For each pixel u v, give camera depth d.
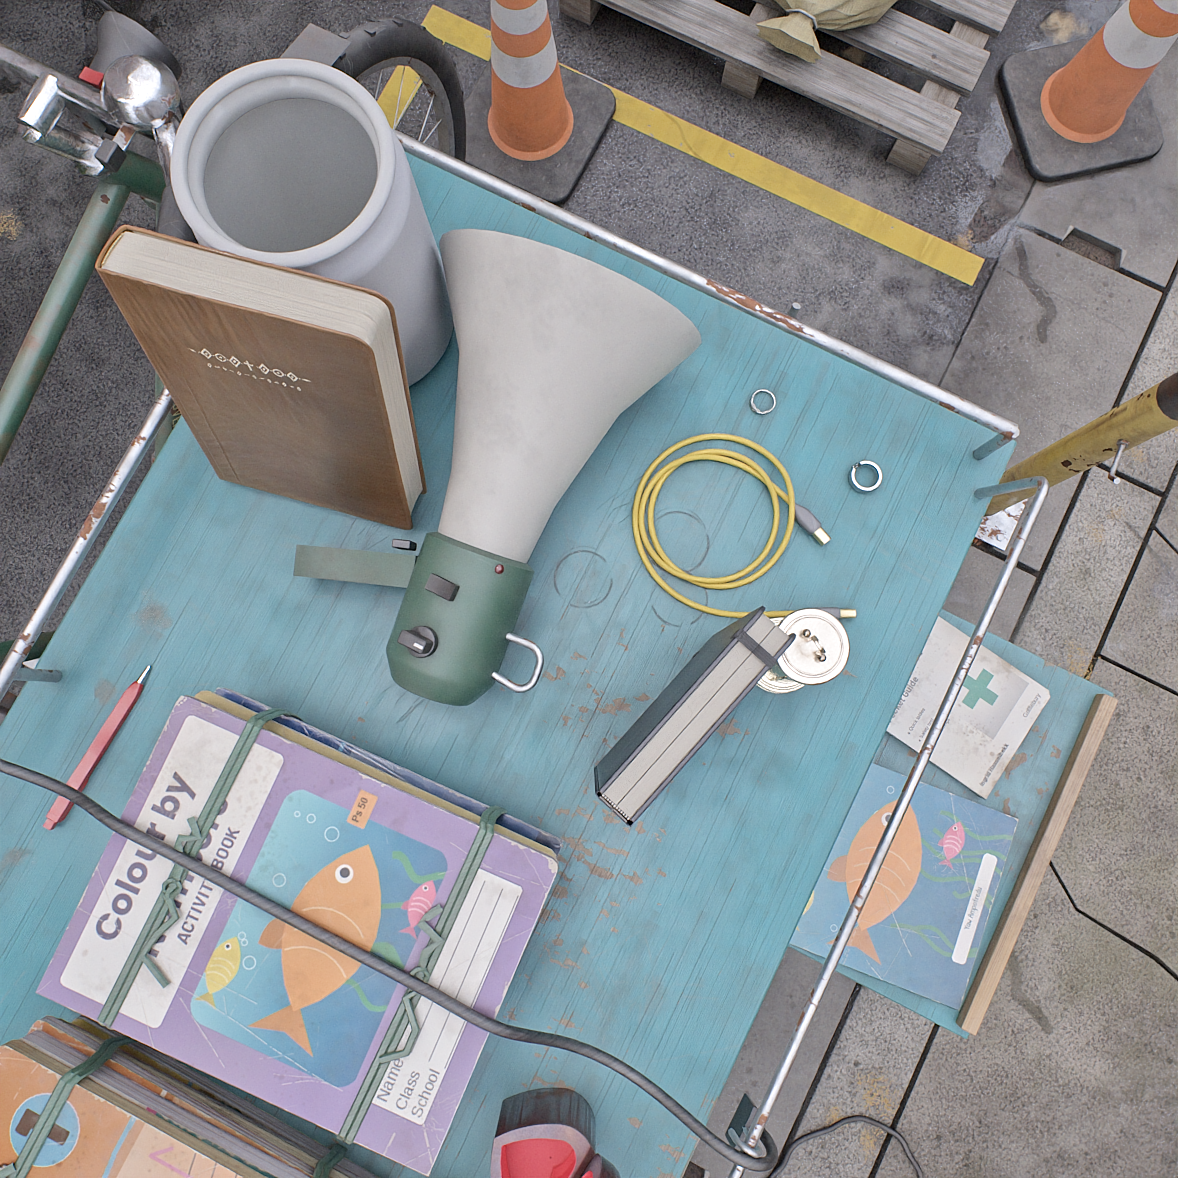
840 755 0.692
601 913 0.678
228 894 0.583
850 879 1.006
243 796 0.590
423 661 0.620
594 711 0.697
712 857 0.683
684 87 1.772
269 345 0.524
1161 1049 1.542
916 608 0.706
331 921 0.580
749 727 0.695
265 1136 0.621
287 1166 0.599
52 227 1.742
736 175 1.747
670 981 0.671
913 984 0.992
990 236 1.729
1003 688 1.025
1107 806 1.593
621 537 0.714
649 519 0.710
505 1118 0.626
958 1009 0.988
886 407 0.726
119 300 0.523
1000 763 1.015
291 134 0.599
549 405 0.597
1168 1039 1.544
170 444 0.725
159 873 0.584
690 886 0.680
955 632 1.033
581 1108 0.640
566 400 0.598
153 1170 0.571
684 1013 0.669
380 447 0.598
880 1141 1.526
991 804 1.023
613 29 1.789
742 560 0.711
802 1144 1.526
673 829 0.685
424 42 1.232
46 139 0.755
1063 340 1.702
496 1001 0.573
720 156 1.752
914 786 0.608
